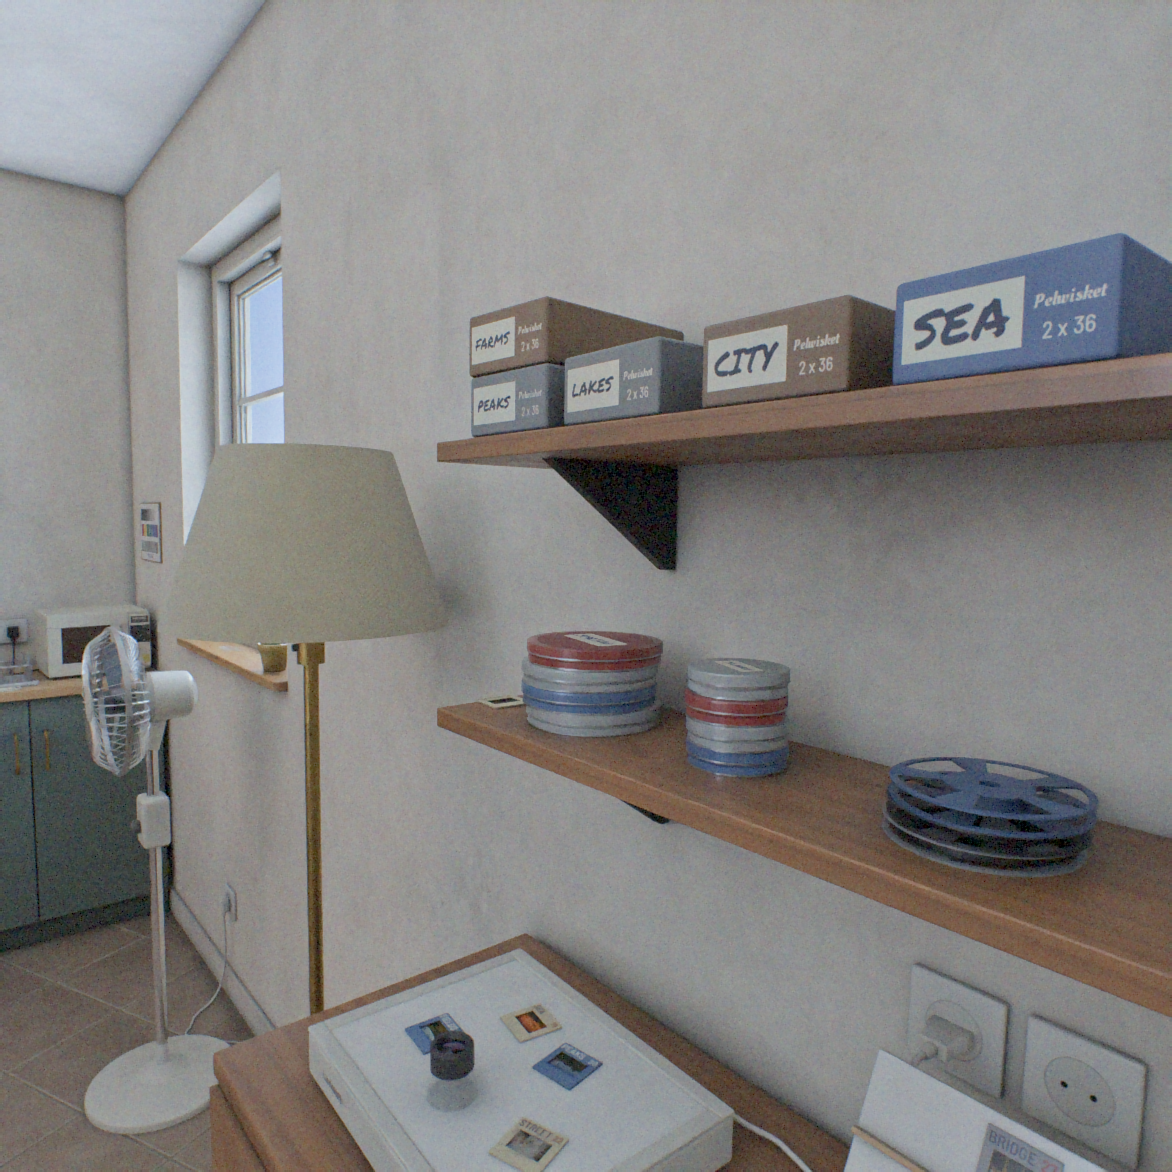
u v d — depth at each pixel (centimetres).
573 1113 74.4
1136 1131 59.7
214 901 249.1
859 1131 62.5
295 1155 75.8
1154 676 58.5
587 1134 71.9
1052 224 62.3
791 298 80.8
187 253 244.3
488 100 119.3
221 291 254.7
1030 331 43.1
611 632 93.3
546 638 87.8
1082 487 61.6
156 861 195.6
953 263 68.3
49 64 213.1
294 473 104.9
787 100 80.1
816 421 53.2
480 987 94.4
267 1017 214.8
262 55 188.5
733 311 86.4
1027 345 43.2
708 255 88.7
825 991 81.2
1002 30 64.4
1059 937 43.1
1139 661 59.2
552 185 108.7
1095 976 41.8
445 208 129.6
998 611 66.8
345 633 102.7
